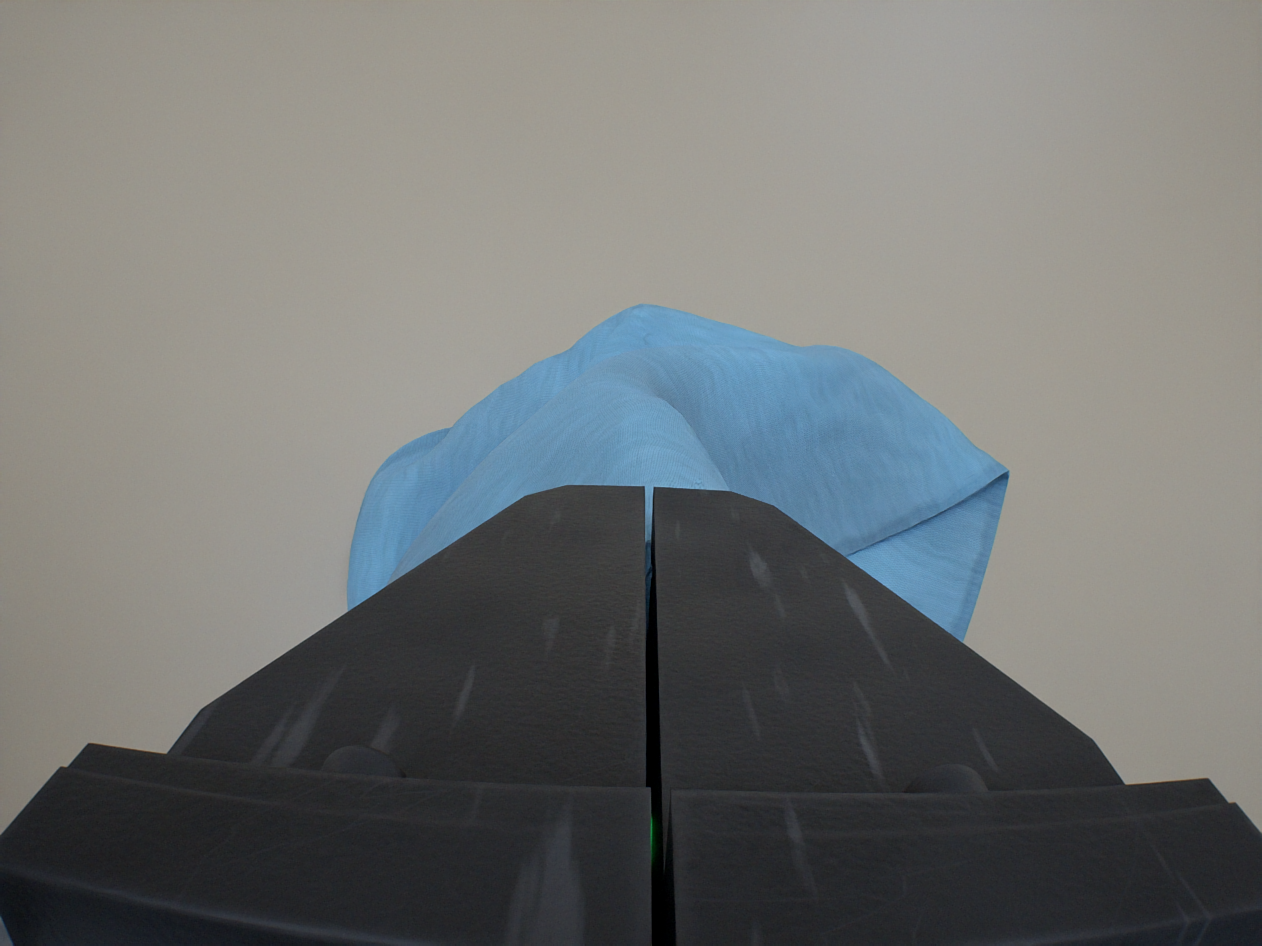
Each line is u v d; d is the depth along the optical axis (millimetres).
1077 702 211
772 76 273
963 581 220
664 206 255
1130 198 262
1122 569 222
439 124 264
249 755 58
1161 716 209
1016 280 250
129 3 288
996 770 60
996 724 66
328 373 237
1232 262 256
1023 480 230
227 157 261
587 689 69
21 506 223
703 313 244
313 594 217
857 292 247
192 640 213
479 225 252
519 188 257
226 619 215
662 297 245
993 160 264
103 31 283
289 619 215
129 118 268
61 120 269
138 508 224
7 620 212
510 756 60
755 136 264
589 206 255
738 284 247
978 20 286
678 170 259
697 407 194
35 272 248
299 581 218
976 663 75
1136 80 281
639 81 271
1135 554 224
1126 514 227
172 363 237
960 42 282
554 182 257
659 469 134
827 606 85
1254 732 207
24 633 211
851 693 70
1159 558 223
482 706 66
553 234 251
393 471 220
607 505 110
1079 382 240
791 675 72
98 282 246
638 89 270
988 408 236
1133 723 209
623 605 84
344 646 74
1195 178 267
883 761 61
